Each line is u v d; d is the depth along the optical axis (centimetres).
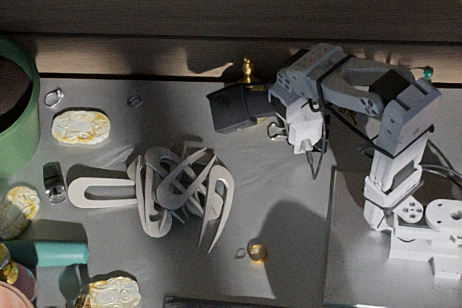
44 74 128.6
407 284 109.2
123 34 121.3
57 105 124.0
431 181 115.5
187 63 124.6
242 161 118.9
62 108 123.8
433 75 123.7
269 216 115.1
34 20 118.9
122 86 125.1
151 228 112.6
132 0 114.6
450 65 121.7
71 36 121.5
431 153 118.4
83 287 110.6
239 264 112.2
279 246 113.1
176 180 113.4
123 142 120.9
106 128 121.1
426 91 91.0
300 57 103.3
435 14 113.5
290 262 112.1
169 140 120.8
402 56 120.7
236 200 116.3
